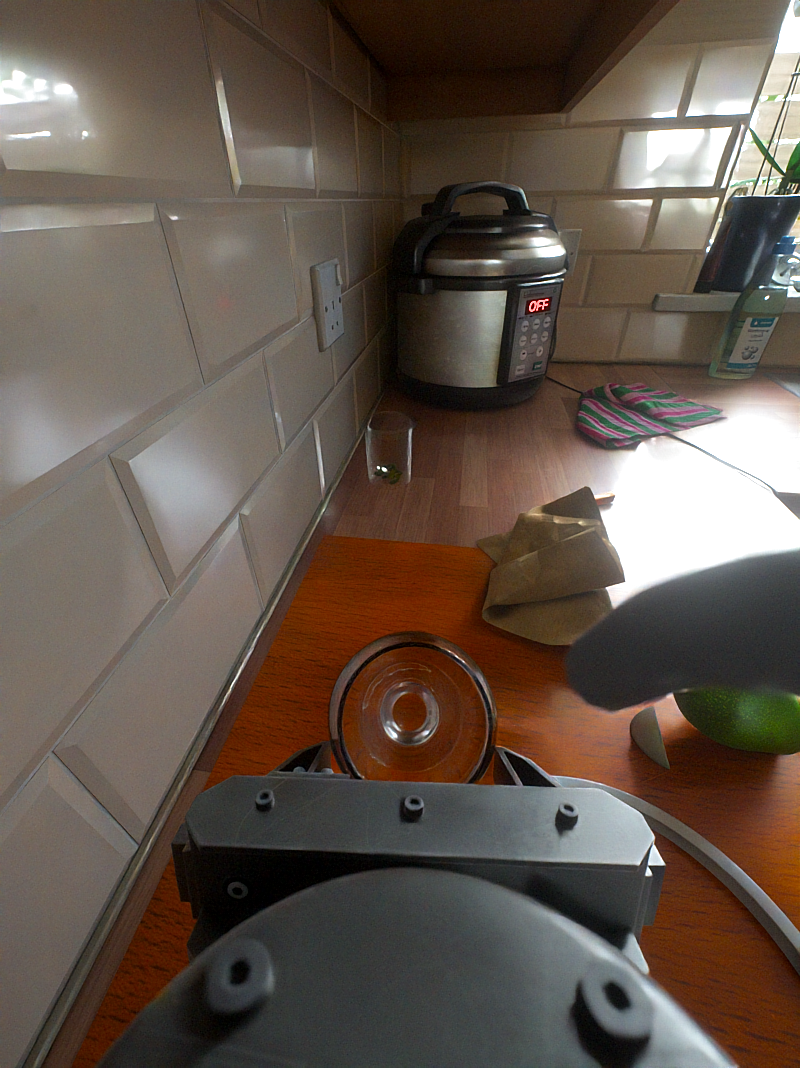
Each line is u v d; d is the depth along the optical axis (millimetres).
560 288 747
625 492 603
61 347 193
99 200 209
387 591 457
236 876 116
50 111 179
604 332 1038
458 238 702
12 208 170
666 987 225
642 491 605
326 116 482
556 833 105
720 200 871
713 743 324
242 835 104
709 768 310
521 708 349
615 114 825
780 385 922
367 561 496
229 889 117
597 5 485
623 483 622
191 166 268
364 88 616
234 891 117
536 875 111
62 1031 218
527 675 374
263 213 361
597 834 104
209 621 331
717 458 673
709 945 237
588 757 318
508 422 800
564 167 880
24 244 173
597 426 753
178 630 294
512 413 834
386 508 583
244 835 104
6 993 193
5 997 192
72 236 194
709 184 860
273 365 403
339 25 499
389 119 764
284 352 425
